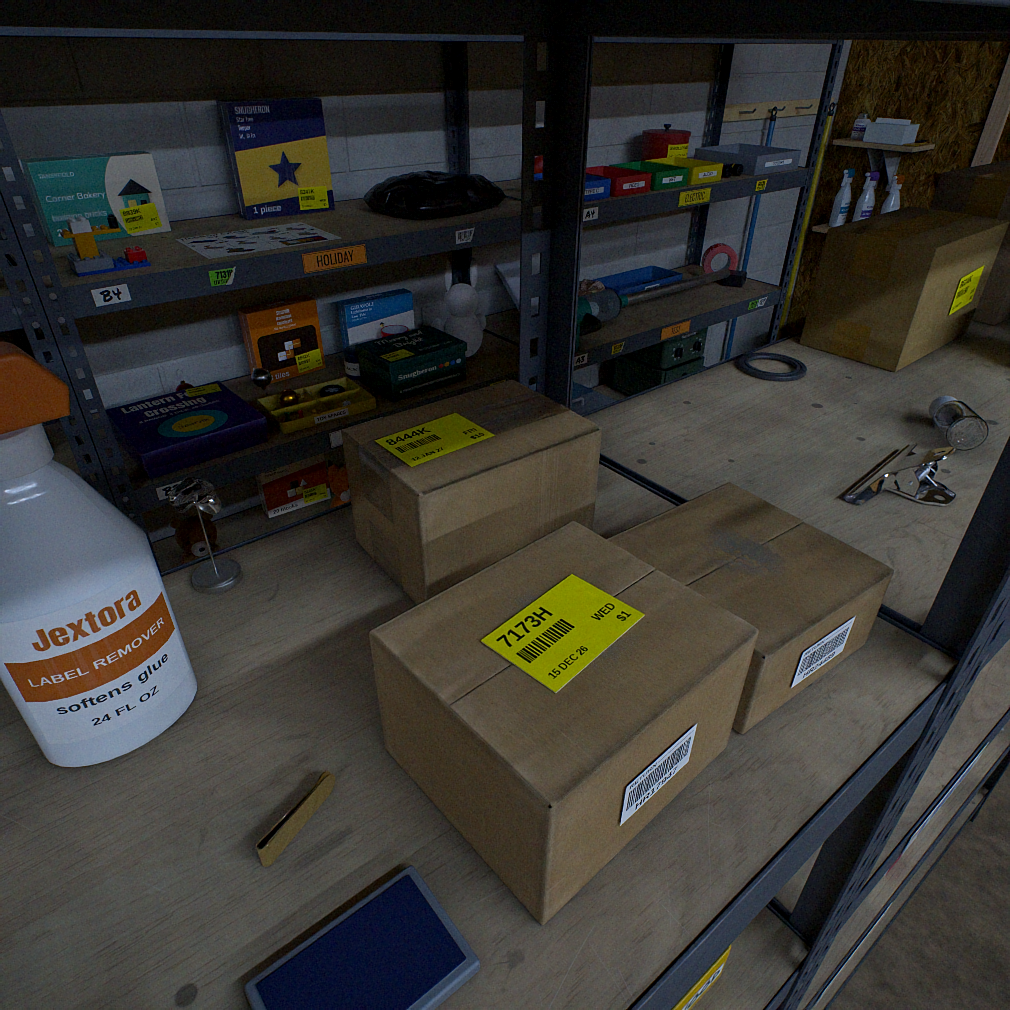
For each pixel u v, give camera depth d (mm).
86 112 1512
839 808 417
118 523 379
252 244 1498
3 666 366
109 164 1471
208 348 1893
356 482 553
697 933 340
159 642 413
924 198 3046
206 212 1745
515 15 547
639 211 2025
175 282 1331
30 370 322
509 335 2252
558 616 379
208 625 518
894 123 2940
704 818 390
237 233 1584
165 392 1877
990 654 550
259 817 389
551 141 623
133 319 1746
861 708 456
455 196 1728
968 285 963
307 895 354
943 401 780
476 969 321
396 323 2082
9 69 1406
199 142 1669
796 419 809
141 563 389
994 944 1609
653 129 2476
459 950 323
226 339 1913
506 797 315
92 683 386
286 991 309
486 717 323
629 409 829
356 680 474
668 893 356
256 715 449
